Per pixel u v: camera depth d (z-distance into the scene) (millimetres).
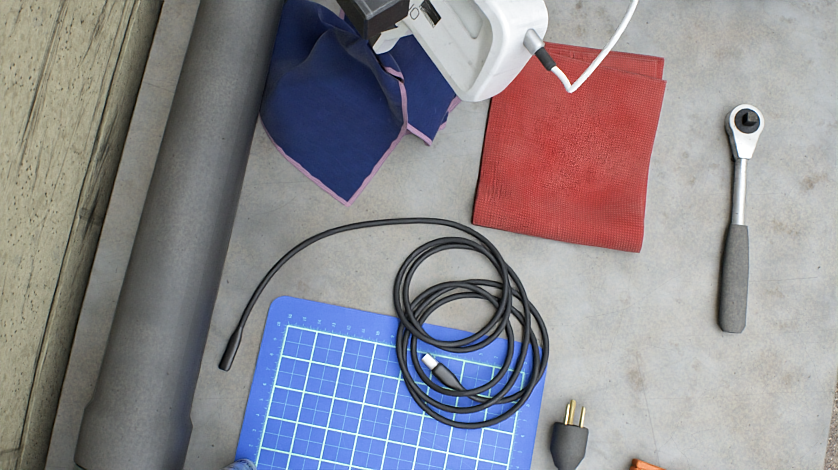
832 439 1393
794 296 657
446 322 654
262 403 639
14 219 541
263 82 638
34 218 569
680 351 650
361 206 670
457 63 516
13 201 535
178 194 587
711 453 636
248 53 618
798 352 650
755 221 668
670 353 649
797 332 652
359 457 632
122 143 695
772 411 641
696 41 695
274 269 655
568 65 683
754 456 635
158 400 567
